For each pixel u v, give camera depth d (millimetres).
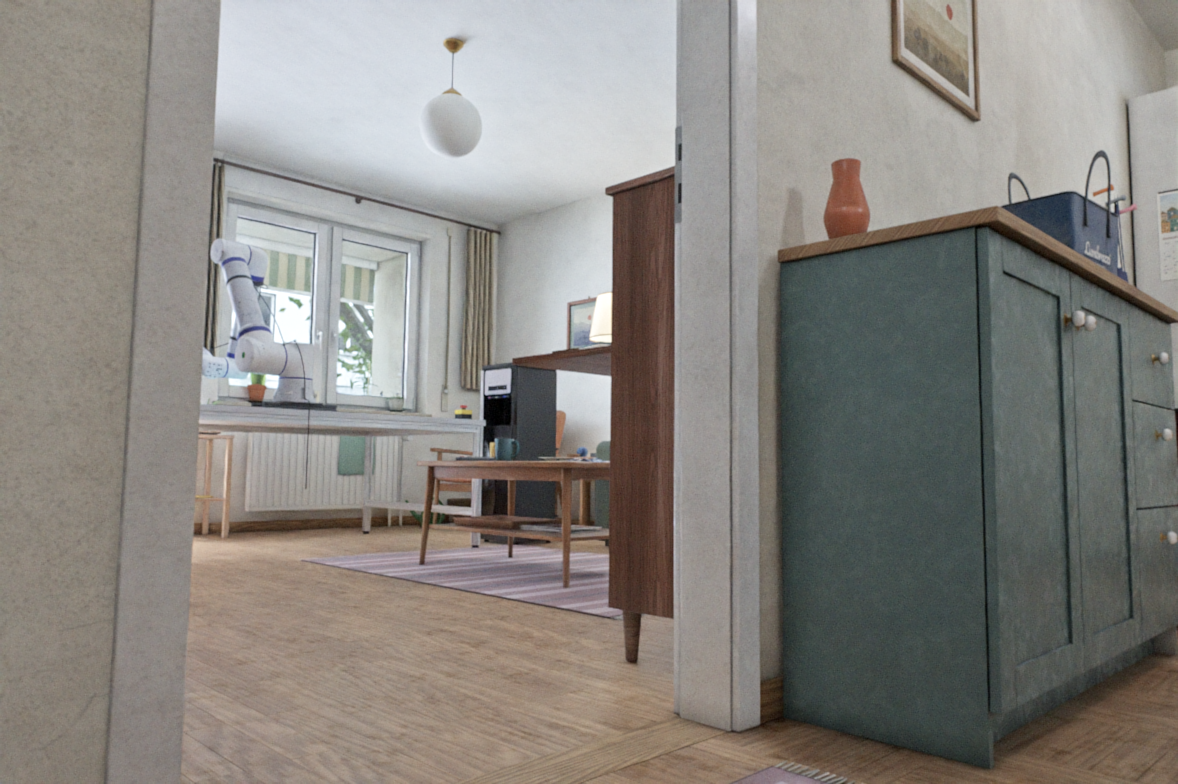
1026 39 2719
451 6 3812
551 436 5120
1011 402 1386
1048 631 1449
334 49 4219
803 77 1738
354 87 4640
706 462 1525
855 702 1440
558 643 2163
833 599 1482
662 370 1919
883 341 1449
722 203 1541
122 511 802
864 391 1468
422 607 2689
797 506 1546
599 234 6342
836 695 1465
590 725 1475
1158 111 3448
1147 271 3436
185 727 1435
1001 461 1326
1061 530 1524
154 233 830
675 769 1264
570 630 2338
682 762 1295
